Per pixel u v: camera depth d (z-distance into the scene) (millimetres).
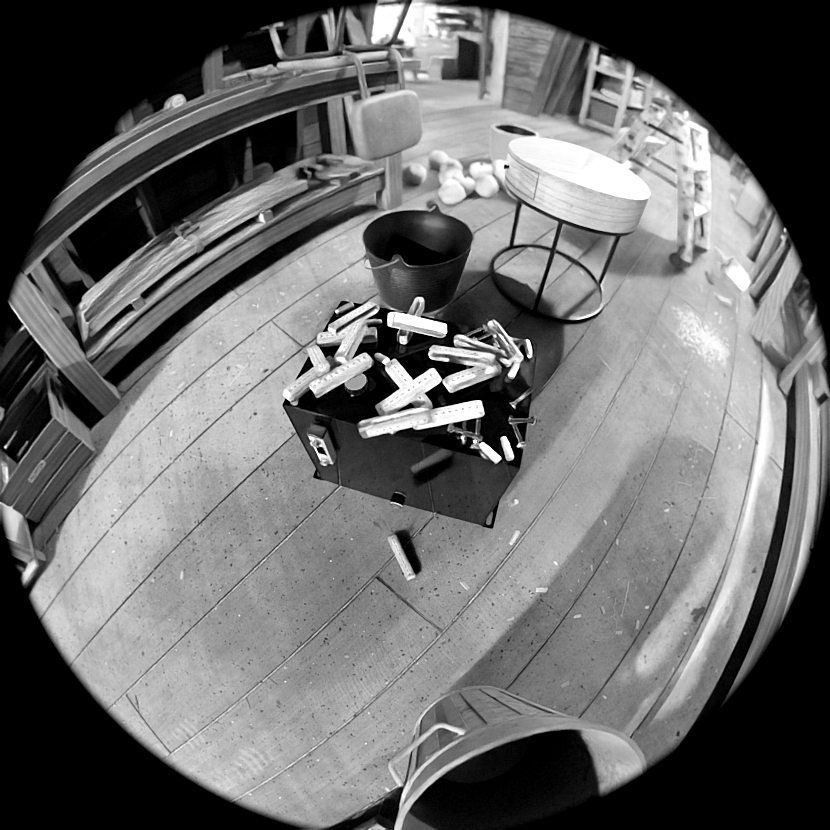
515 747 541
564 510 853
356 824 446
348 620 730
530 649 690
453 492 703
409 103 989
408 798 235
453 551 812
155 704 561
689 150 953
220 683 627
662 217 1717
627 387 1036
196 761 492
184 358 1092
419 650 699
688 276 1391
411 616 738
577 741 382
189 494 863
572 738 399
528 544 815
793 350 1212
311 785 505
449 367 631
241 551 799
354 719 611
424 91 3345
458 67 4128
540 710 386
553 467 911
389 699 639
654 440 945
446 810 365
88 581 704
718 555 757
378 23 4129
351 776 529
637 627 689
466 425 568
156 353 1109
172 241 964
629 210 770
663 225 1655
